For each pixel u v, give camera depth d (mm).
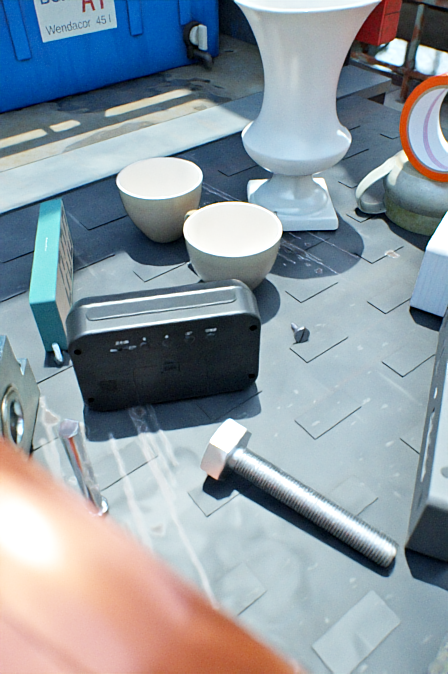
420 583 323
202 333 376
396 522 351
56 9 813
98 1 843
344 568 330
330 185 673
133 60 932
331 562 333
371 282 532
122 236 597
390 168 591
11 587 85
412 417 412
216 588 322
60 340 455
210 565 333
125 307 373
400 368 447
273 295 520
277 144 532
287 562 334
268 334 481
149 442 399
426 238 586
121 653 84
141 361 384
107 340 364
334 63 488
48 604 85
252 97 886
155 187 597
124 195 535
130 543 95
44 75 855
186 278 541
